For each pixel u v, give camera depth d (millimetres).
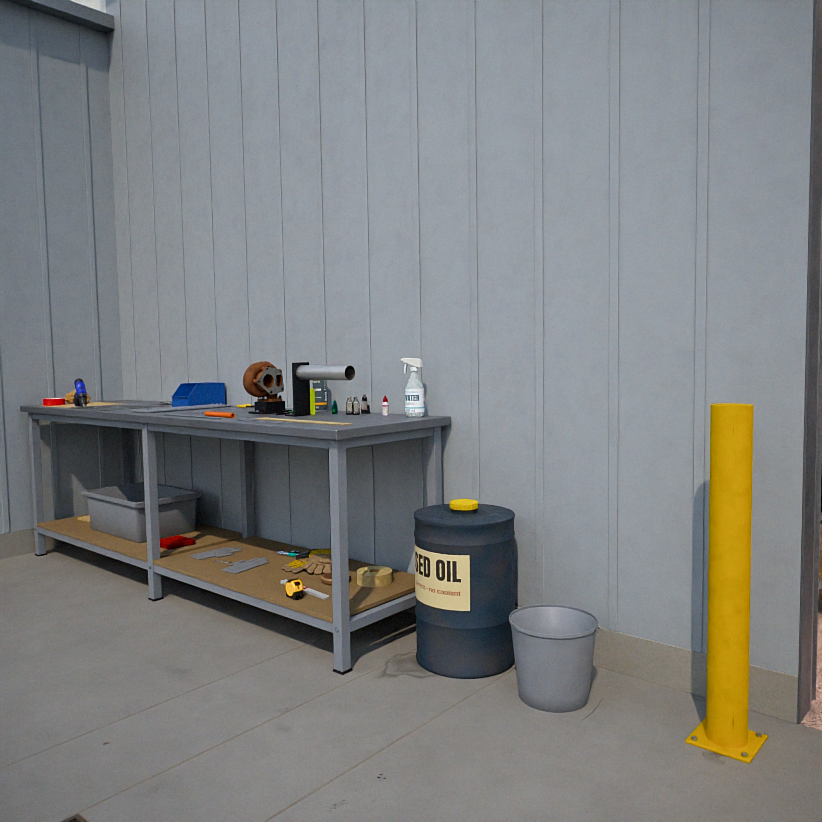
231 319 4025
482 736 2218
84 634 3100
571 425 2706
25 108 4335
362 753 2134
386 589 3003
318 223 3512
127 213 4657
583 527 2702
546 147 2699
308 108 3515
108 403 4403
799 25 2137
